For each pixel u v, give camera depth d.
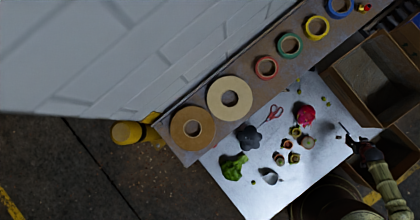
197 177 2.953
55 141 3.086
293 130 2.081
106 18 0.576
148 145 3.006
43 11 0.452
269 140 2.126
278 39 1.635
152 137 2.473
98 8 0.535
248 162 2.131
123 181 3.010
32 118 3.116
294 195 2.096
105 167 3.031
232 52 1.615
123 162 3.019
